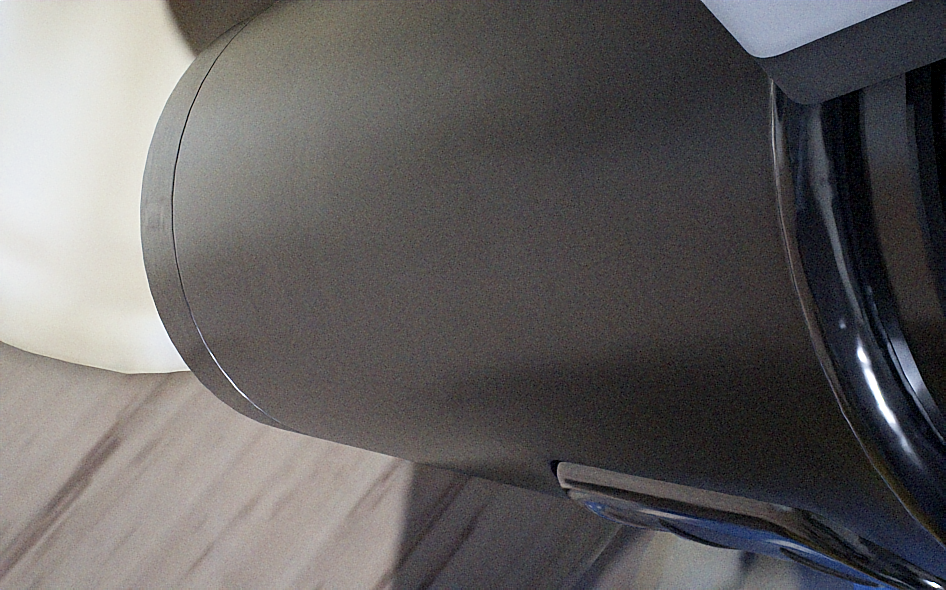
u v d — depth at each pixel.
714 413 0.079
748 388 0.075
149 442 0.220
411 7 0.110
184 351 0.171
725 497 0.085
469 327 0.100
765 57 0.060
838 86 0.058
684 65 0.074
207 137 0.151
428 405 0.114
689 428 0.082
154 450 0.220
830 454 0.072
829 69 0.058
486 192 0.094
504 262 0.093
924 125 0.063
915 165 0.063
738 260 0.072
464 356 0.103
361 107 0.113
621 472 0.094
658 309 0.079
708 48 0.073
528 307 0.092
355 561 0.225
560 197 0.086
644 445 0.088
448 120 0.099
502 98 0.092
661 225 0.077
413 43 0.107
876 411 0.068
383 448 0.139
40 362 0.218
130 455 0.219
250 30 0.156
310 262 0.124
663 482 0.091
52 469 0.215
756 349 0.073
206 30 0.207
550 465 0.104
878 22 0.055
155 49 0.207
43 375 0.218
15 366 0.217
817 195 0.067
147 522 0.217
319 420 0.145
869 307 0.068
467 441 0.114
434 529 0.230
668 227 0.076
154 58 0.207
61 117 0.209
